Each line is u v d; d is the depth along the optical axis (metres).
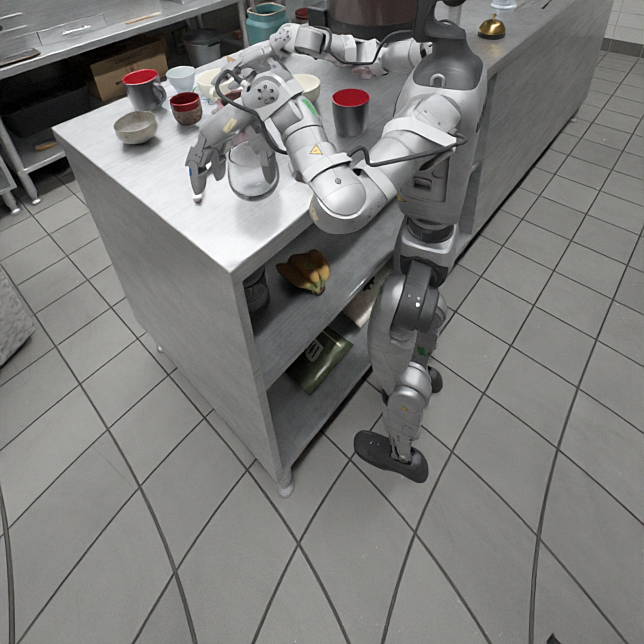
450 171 0.744
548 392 1.394
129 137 0.998
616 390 1.400
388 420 1.112
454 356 1.502
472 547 1.139
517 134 1.740
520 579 1.115
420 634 1.065
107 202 1.077
